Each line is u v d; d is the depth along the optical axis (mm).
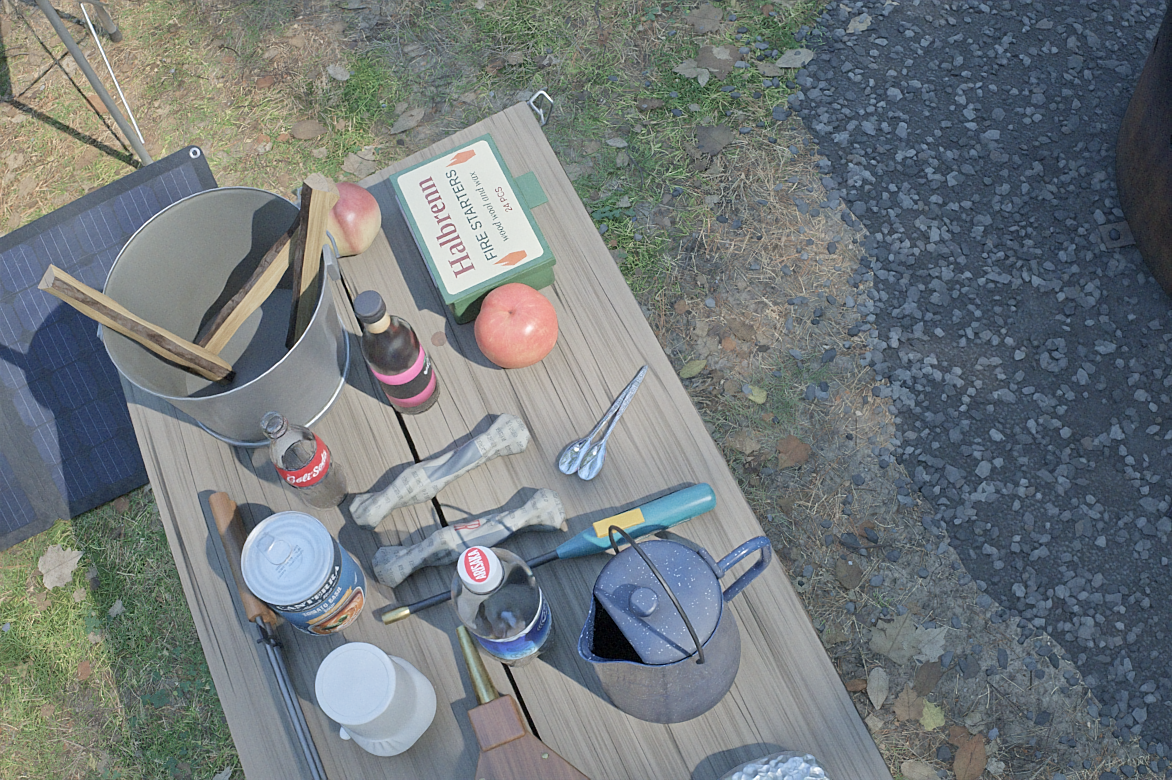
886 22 2404
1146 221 2066
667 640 952
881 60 2363
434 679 1143
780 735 1089
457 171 1320
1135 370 2028
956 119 2287
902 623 1890
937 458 1998
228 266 1289
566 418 1245
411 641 1161
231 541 1175
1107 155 2219
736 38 2418
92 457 2091
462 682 1139
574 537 1167
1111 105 2270
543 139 1396
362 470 1242
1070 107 2276
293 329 1254
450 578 1185
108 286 1170
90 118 2513
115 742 1926
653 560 981
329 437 1262
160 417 1292
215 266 1281
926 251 2170
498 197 1300
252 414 1174
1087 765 1760
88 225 2015
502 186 1305
